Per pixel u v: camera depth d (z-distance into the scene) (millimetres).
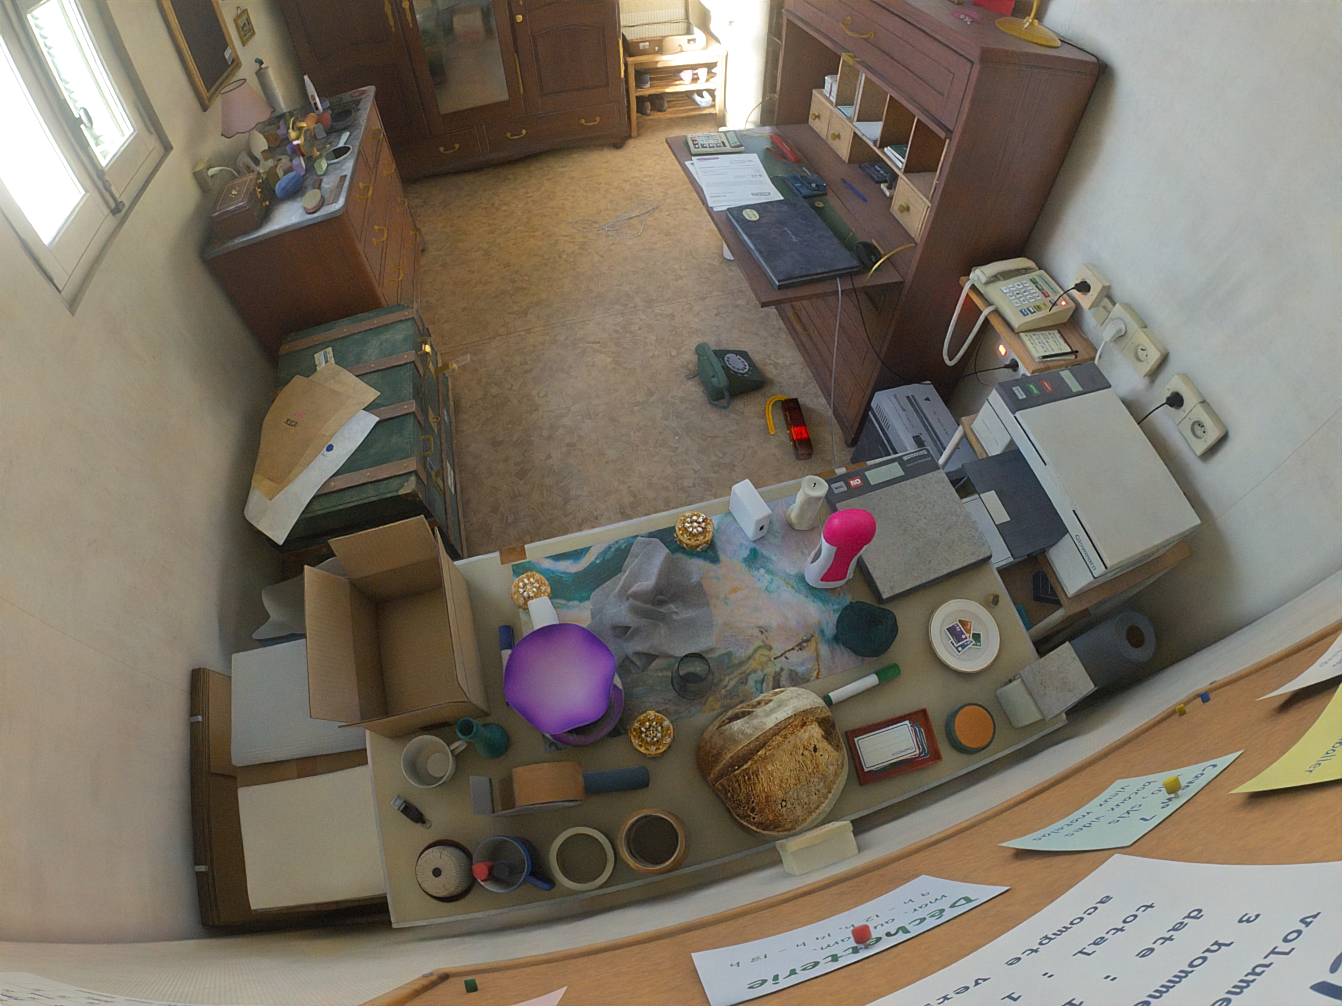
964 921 199
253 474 1517
